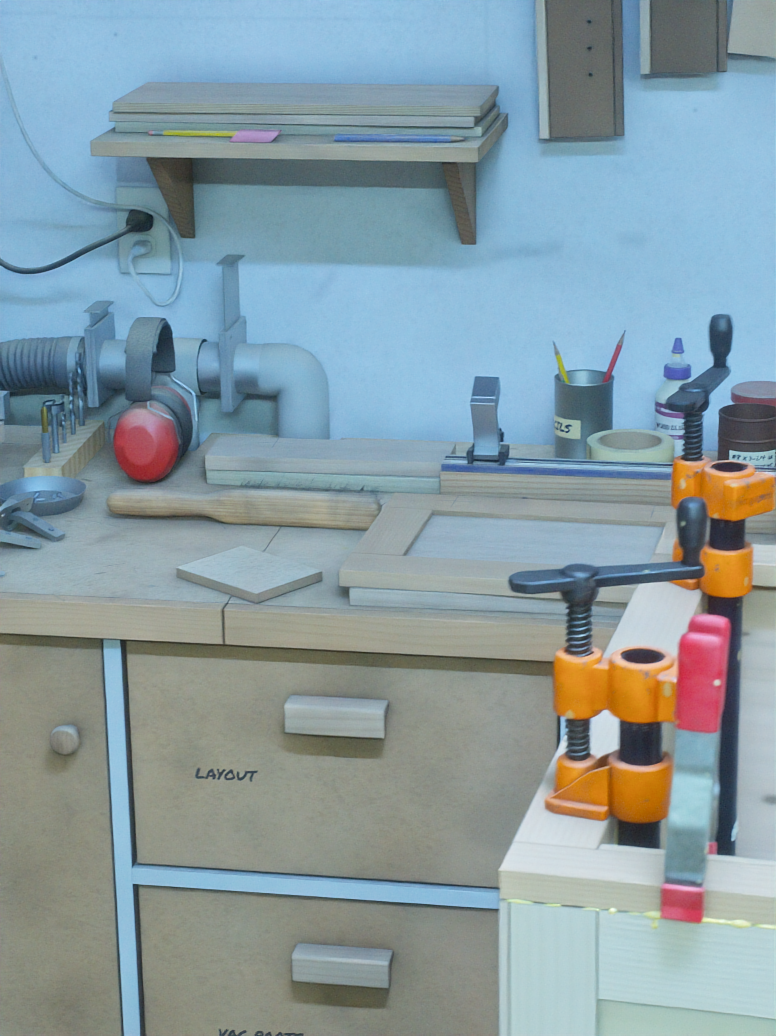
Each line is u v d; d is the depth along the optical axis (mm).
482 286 3297
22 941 2929
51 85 3320
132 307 3393
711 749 1419
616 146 3209
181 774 2830
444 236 3286
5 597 2782
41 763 2853
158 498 3013
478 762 2759
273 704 2783
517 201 3254
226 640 2747
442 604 2721
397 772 2781
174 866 2874
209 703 2797
